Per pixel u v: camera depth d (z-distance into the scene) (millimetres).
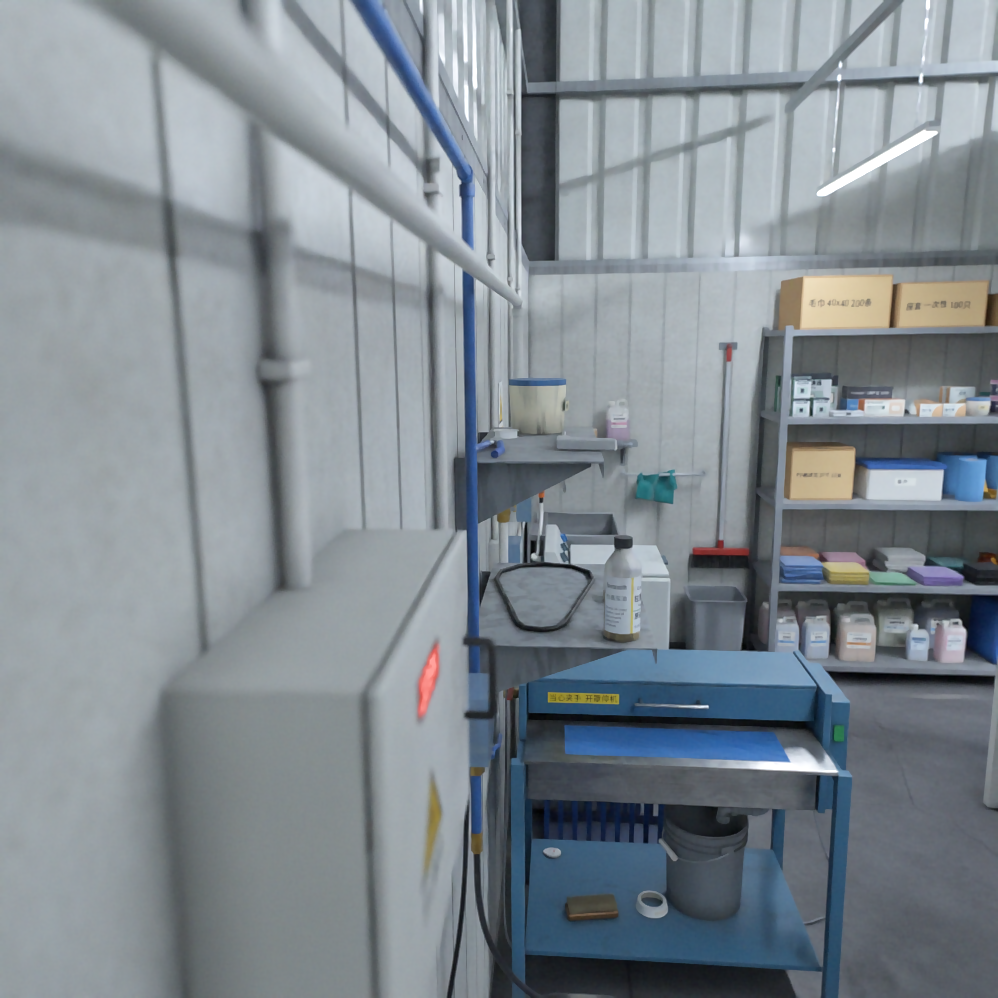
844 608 4779
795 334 4201
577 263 4710
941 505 4302
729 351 4684
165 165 424
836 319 4239
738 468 4858
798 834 3201
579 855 2786
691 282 4684
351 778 418
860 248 4655
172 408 428
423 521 1200
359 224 816
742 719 2448
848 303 4224
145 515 401
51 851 331
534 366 4842
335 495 734
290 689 416
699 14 4519
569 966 2542
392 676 436
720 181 4648
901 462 4450
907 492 4393
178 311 438
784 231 4681
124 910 386
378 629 500
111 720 373
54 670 331
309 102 332
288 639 485
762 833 3207
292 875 431
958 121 4500
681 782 2354
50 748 329
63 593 336
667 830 2509
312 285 664
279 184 533
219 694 415
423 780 537
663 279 4693
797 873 2972
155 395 410
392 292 974
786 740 2319
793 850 3103
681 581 5013
